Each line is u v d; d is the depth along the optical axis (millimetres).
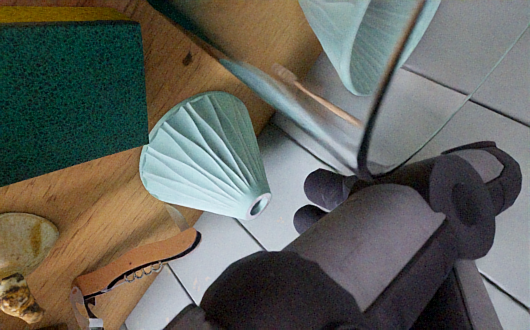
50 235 196
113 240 258
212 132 212
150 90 192
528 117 202
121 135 160
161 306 338
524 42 210
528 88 205
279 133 299
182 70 199
